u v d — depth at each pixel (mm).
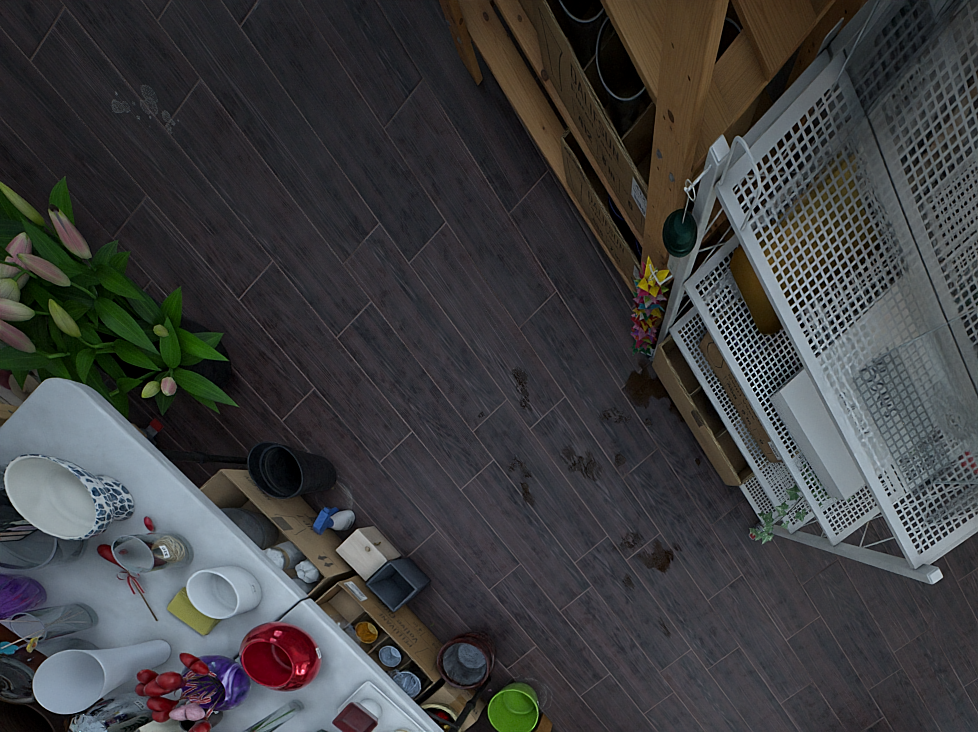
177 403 1950
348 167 1735
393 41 1645
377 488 2059
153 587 1458
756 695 2410
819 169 783
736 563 2195
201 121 1701
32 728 1627
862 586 2244
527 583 2202
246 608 1429
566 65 1116
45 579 1446
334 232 1788
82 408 1310
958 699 2444
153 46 1651
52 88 1684
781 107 780
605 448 2028
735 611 2268
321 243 1797
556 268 1830
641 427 2006
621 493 2086
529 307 1866
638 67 854
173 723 1530
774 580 2225
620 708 2415
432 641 2223
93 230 1786
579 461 2041
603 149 1198
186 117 1698
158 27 1640
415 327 1879
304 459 1832
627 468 2055
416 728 1619
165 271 1820
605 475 2062
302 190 1752
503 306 1865
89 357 1481
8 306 1388
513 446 2018
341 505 2078
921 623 2309
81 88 1682
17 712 1603
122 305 1670
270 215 1772
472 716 2208
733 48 861
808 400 1149
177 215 1773
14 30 1648
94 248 1801
